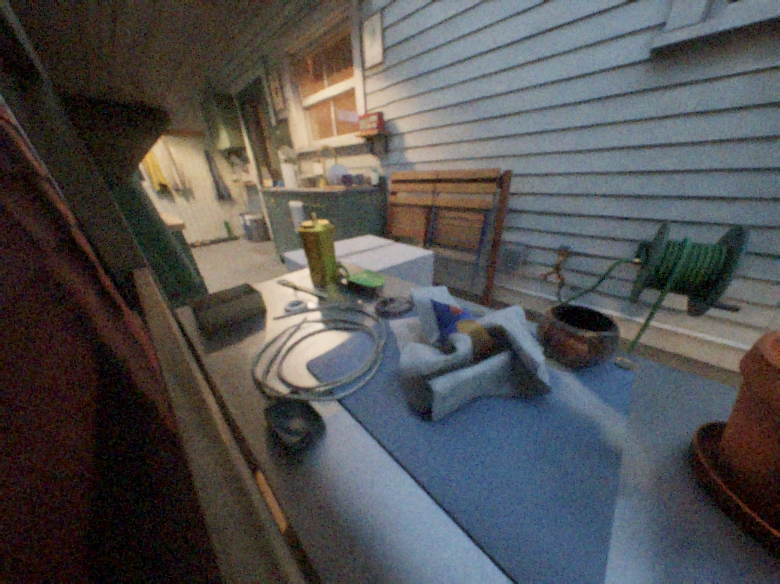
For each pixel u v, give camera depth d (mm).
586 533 169
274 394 270
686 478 201
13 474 128
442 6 1374
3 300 185
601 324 321
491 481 200
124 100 331
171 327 233
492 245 1581
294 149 2864
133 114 361
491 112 1396
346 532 177
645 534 171
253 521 99
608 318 305
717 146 939
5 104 517
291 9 2125
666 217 1089
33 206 378
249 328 425
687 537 169
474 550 167
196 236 4245
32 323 220
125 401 321
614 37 1011
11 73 280
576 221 1316
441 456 218
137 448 279
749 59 833
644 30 956
